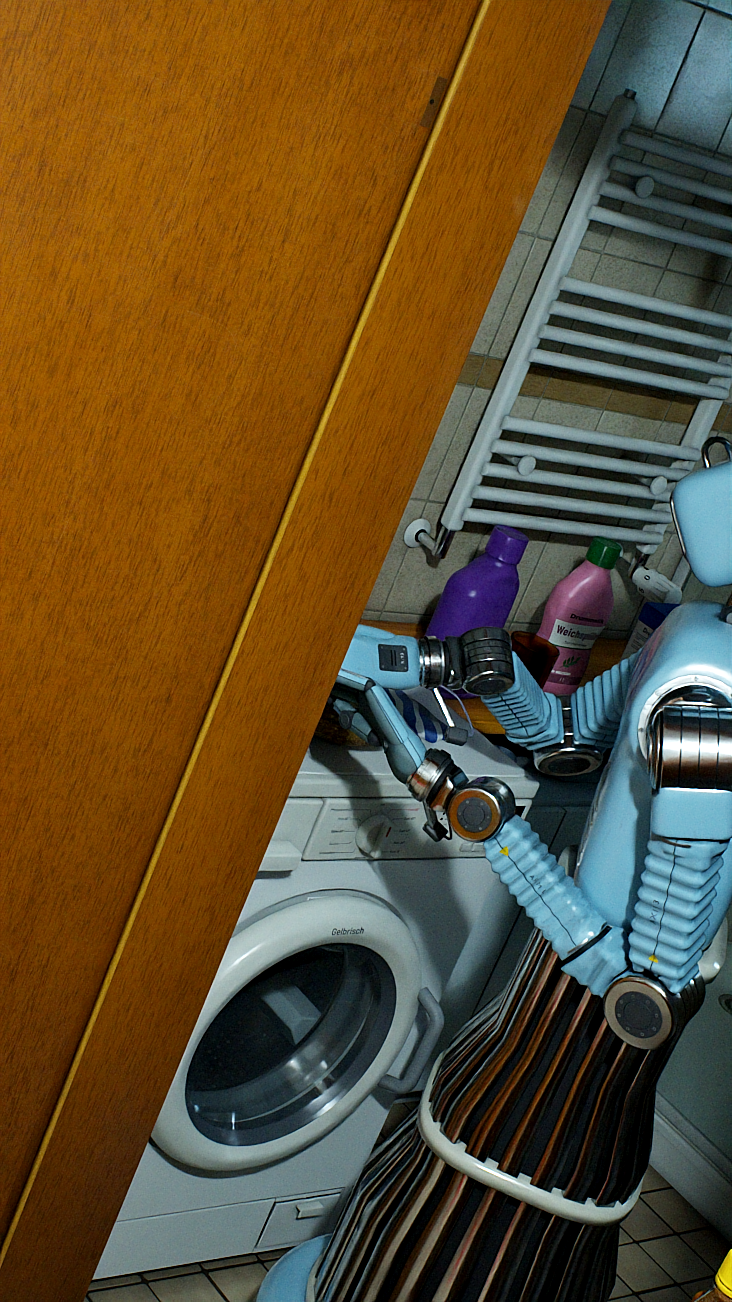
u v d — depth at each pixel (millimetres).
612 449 3670
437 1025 3016
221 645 2290
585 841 2495
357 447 2244
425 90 2034
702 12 3287
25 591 2070
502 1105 2554
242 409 2104
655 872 2345
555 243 3277
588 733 2833
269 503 2183
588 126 3269
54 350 1953
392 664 2633
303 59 1944
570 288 3287
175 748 2280
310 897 2873
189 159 1931
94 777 2238
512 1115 2571
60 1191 2572
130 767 2258
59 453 2012
